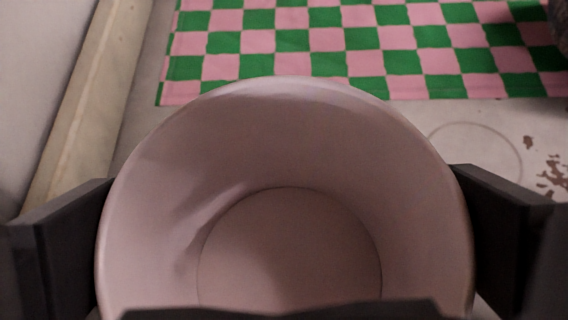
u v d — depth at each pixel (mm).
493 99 354
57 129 277
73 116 283
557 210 60
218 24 418
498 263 74
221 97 98
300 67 382
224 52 396
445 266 87
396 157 100
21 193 274
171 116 94
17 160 270
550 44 386
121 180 89
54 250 71
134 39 384
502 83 362
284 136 117
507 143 330
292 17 420
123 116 359
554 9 343
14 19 270
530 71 369
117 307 82
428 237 97
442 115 347
